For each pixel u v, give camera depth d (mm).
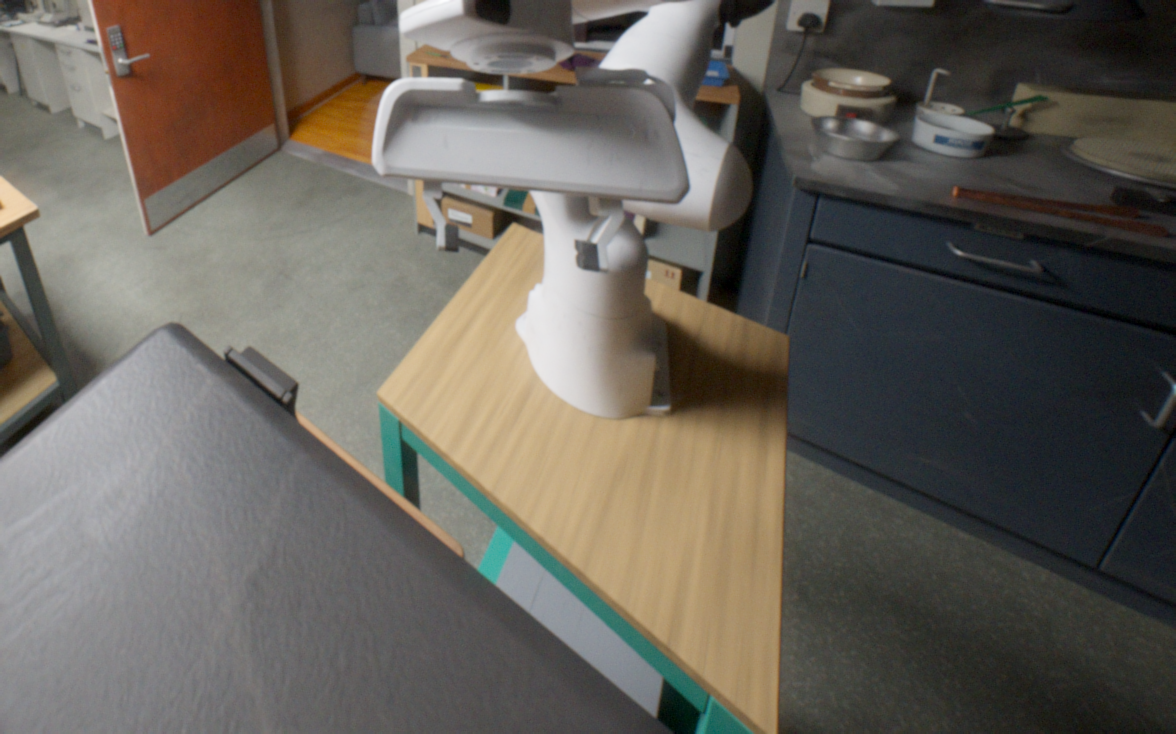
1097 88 1108
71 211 2787
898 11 1272
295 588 85
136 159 2362
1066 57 1124
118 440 113
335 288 1994
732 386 574
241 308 1943
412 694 72
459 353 654
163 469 106
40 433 117
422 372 633
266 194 2741
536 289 643
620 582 423
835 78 1322
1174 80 1043
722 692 361
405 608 81
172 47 2473
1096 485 916
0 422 1385
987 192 919
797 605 1003
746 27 1495
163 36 2423
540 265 793
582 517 470
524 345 656
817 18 1352
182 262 2253
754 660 373
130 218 2653
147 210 2440
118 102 2256
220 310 1945
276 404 120
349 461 565
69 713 74
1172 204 831
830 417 1163
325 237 2318
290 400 123
